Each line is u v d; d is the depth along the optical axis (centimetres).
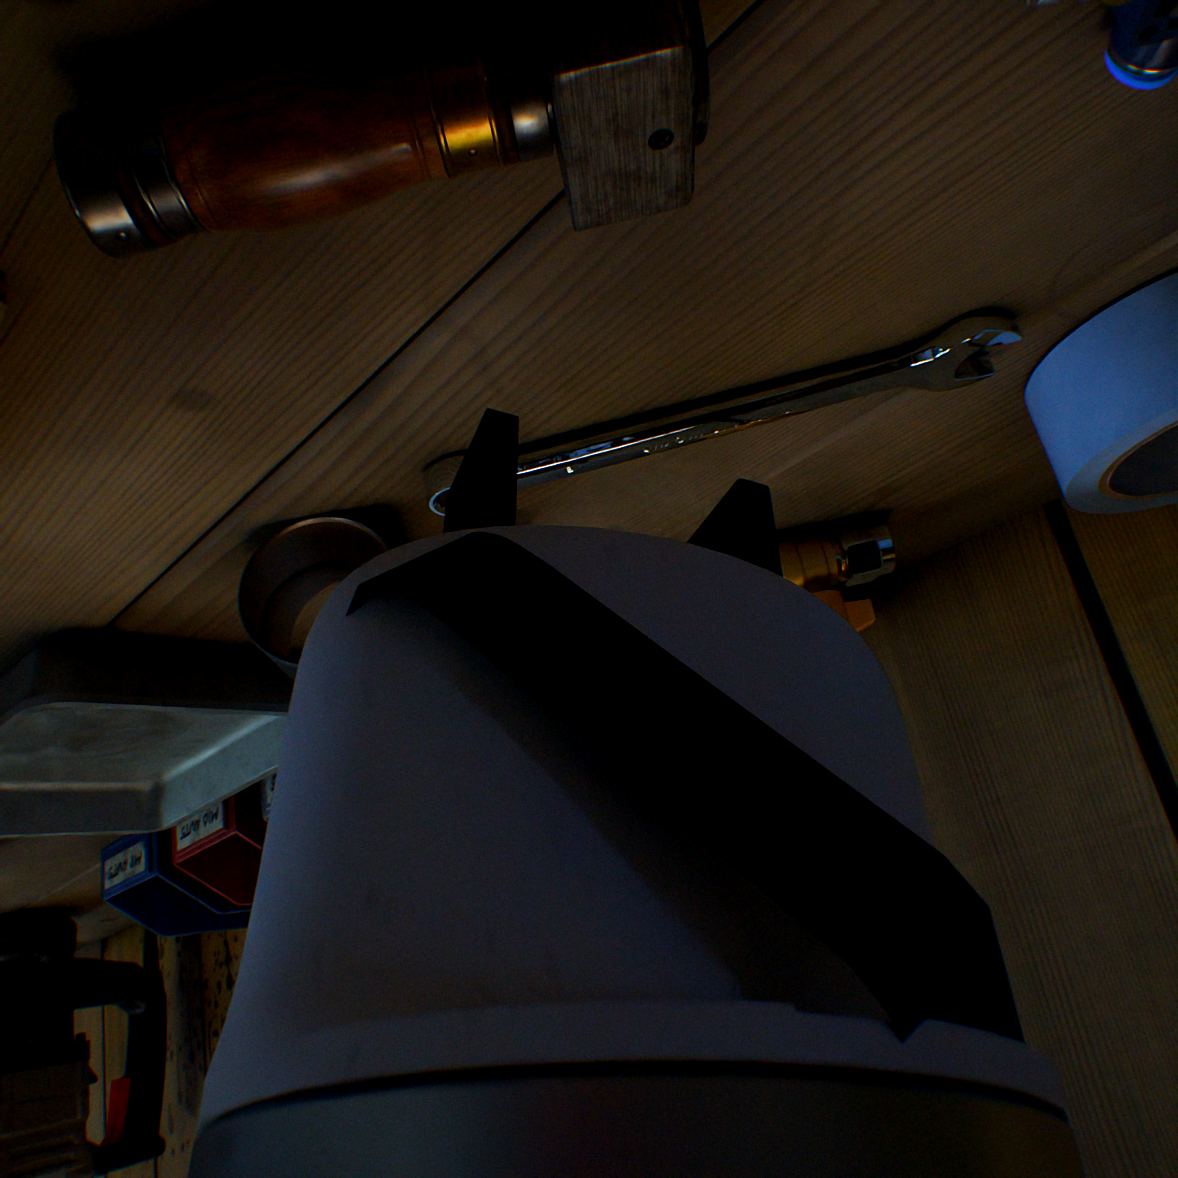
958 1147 6.8
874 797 10.2
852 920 7.4
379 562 10.9
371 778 9.2
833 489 46.8
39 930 104.5
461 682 9.5
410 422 34.8
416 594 9.5
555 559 10.4
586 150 19.9
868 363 37.1
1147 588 50.7
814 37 23.5
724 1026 6.7
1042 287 34.8
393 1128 6.7
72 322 27.4
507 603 9.5
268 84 19.4
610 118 19.3
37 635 45.0
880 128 26.5
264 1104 7.6
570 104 18.8
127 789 67.6
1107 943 50.0
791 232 29.5
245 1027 8.3
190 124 19.5
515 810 8.7
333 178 20.0
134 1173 121.8
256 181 19.8
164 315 27.8
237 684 49.6
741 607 10.6
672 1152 6.3
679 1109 6.5
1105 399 36.3
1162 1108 47.5
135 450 33.4
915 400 40.4
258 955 8.9
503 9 21.3
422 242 27.0
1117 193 30.9
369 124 19.6
